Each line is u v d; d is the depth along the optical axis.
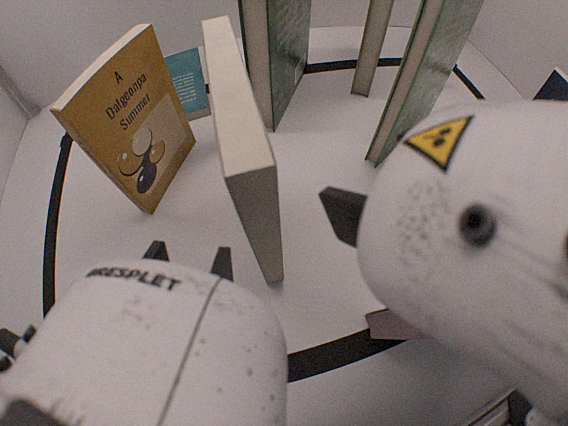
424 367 0.224
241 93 0.103
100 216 0.293
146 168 0.258
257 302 0.067
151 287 0.054
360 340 0.239
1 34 0.211
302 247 0.281
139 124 0.225
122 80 0.182
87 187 0.312
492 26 0.431
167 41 0.422
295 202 0.304
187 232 0.286
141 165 0.249
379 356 0.231
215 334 0.050
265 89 0.288
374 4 0.250
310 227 0.291
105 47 0.373
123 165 0.222
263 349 0.055
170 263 0.065
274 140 0.343
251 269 0.270
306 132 0.350
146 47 0.191
